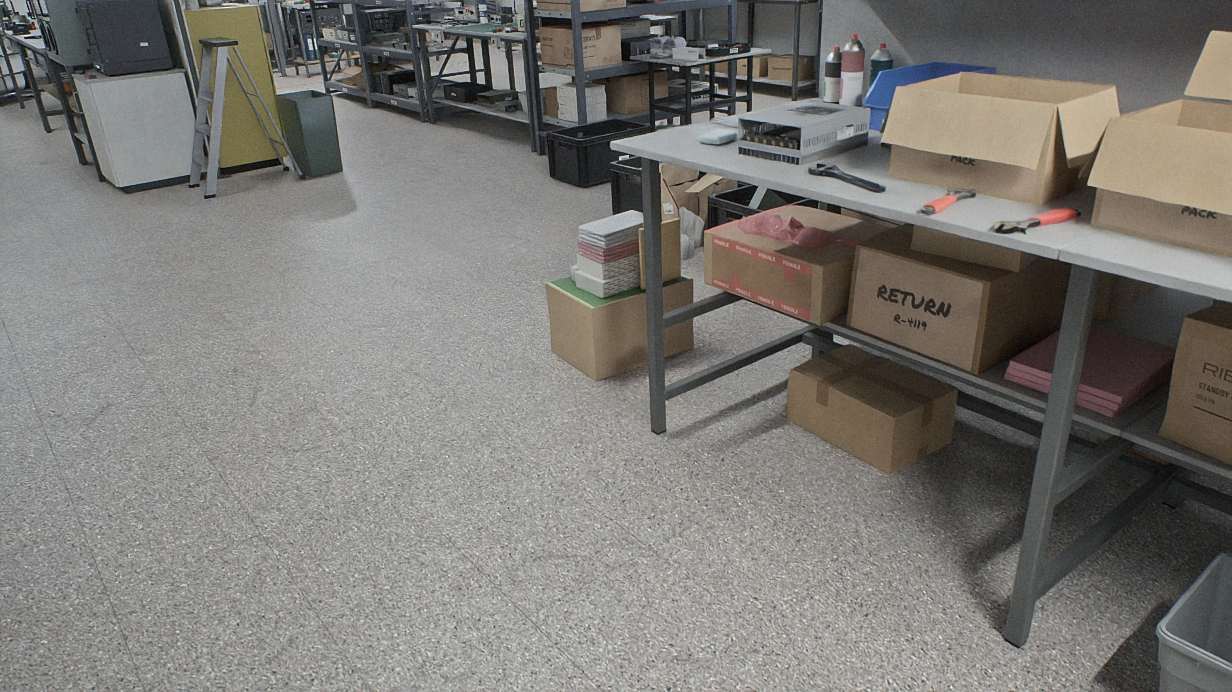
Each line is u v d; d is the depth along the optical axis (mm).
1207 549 2312
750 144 2263
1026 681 1944
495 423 3070
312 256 4794
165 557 2473
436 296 4180
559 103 6458
